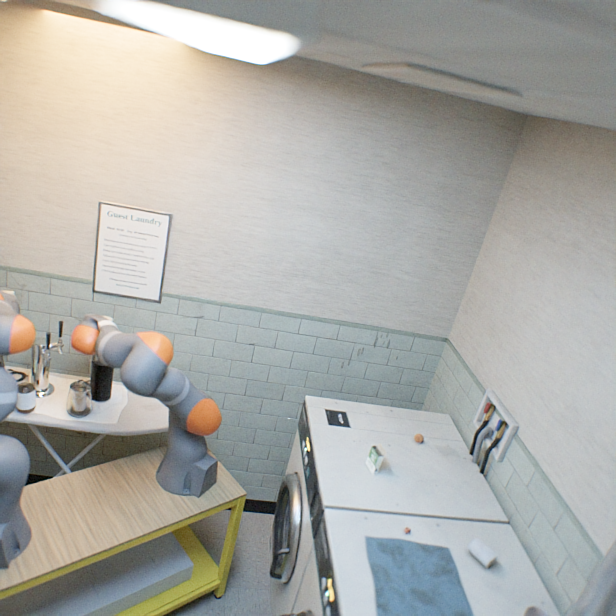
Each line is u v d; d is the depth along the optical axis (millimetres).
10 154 2221
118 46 2093
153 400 2510
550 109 1592
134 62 2123
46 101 2150
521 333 2142
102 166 2280
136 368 1791
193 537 2718
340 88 2239
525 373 2069
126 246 2423
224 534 2967
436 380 2839
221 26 438
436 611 1521
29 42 2054
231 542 2429
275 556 2097
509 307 2262
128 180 2315
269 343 2706
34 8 2007
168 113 2217
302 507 2199
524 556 1805
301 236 2494
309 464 2147
